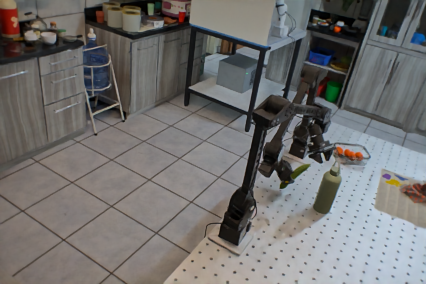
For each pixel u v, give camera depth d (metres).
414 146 3.911
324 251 1.472
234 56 4.109
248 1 3.171
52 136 2.971
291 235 1.528
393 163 2.134
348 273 1.391
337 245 1.510
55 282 2.003
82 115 3.168
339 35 4.193
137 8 3.401
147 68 3.531
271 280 1.318
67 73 2.866
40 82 2.698
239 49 6.116
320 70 1.636
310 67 1.652
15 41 2.677
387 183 1.947
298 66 4.615
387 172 2.041
